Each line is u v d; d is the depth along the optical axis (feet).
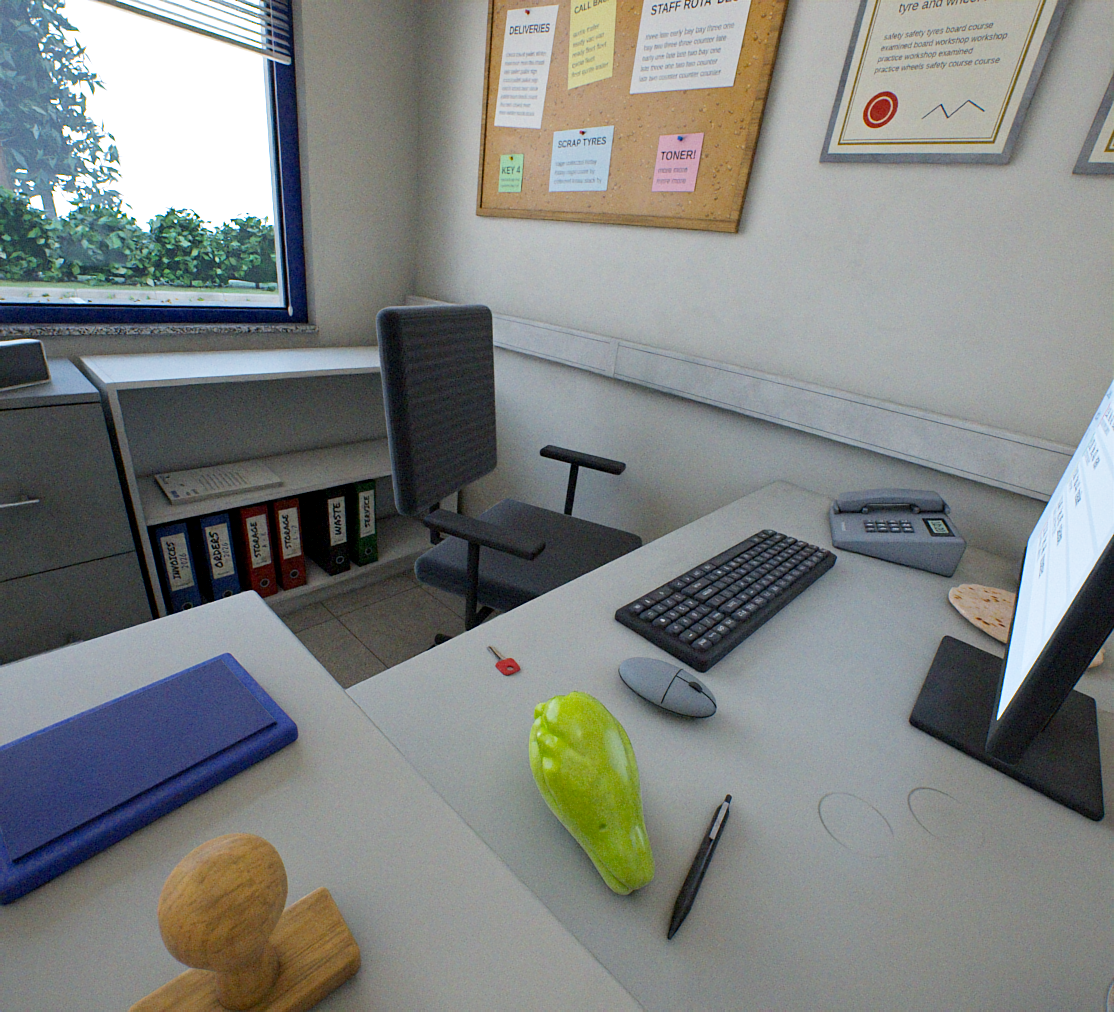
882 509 3.488
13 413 3.418
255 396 5.737
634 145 4.364
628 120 4.344
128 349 4.891
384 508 7.545
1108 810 1.631
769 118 3.695
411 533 7.292
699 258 4.284
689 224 4.206
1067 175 2.798
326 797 0.794
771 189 3.804
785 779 1.617
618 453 5.300
